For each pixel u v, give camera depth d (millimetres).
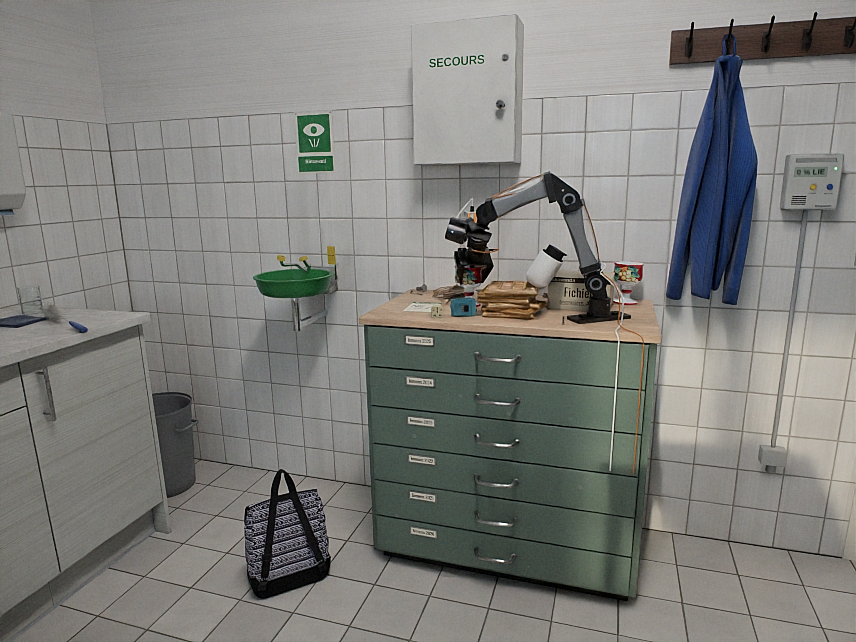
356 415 2543
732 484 2116
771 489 2078
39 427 1719
